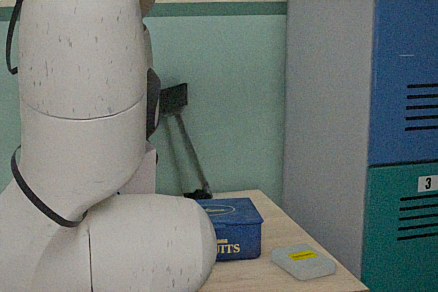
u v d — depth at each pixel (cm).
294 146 173.0
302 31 164.3
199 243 72.6
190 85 169.7
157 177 172.1
